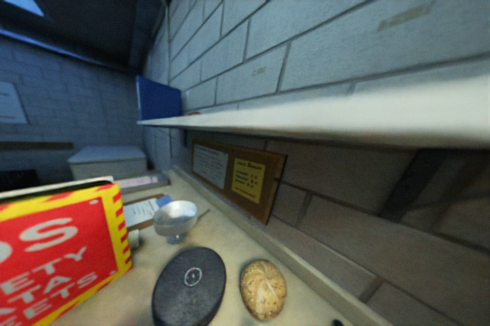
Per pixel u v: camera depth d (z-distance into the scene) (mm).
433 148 139
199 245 364
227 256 339
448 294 167
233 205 493
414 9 163
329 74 233
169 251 338
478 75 139
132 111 2068
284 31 284
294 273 308
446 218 162
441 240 167
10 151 1452
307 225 292
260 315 220
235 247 368
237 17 378
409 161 179
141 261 307
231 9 392
